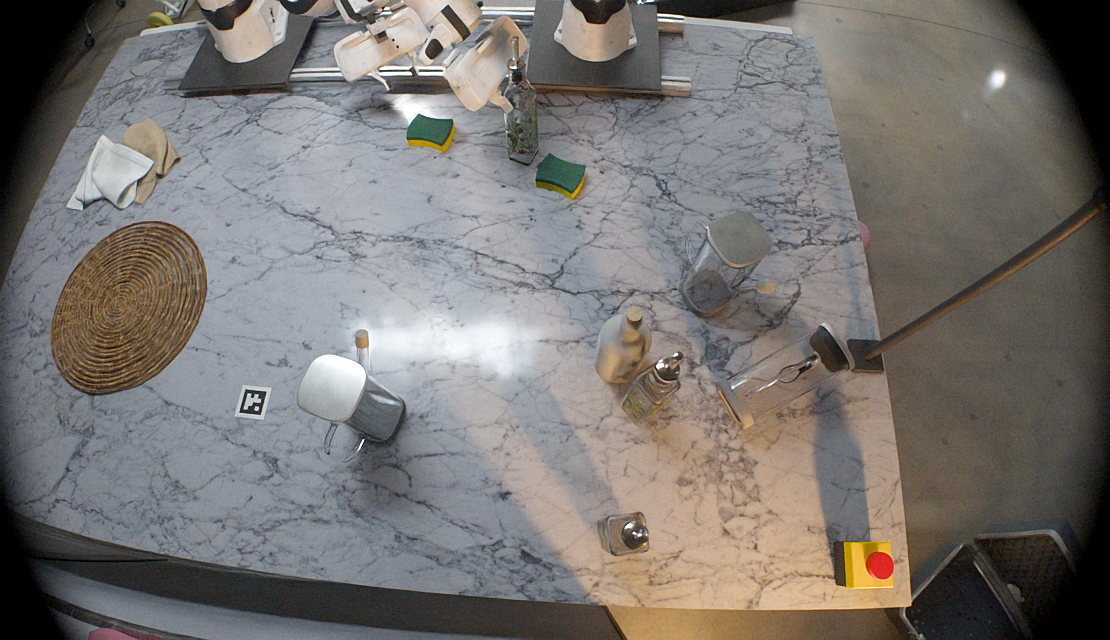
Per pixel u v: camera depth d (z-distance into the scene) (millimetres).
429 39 769
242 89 1107
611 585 742
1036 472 1493
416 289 917
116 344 870
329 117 1067
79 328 883
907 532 1442
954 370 1626
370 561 753
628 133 1045
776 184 1000
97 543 1419
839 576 728
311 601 1016
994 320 1693
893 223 1836
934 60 2182
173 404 839
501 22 828
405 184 1000
